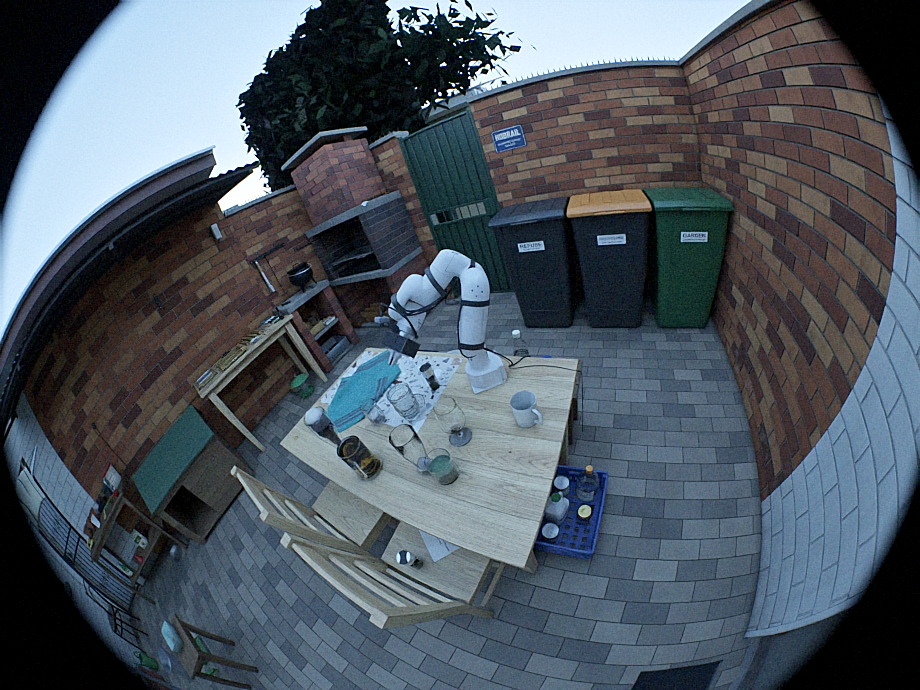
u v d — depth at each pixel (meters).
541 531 1.086
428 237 3.132
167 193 1.392
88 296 0.798
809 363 0.522
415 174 2.695
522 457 0.751
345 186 2.437
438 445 0.878
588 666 0.467
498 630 0.735
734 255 1.258
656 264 1.740
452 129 2.238
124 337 1.218
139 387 1.338
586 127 1.781
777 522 0.460
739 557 0.536
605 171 1.947
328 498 1.073
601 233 1.694
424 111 3.730
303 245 3.019
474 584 0.659
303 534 0.655
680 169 1.621
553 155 2.057
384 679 0.537
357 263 3.549
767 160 0.611
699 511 0.839
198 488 1.334
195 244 1.851
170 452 1.271
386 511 0.710
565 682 0.428
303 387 2.862
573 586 0.822
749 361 1.104
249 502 1.599
